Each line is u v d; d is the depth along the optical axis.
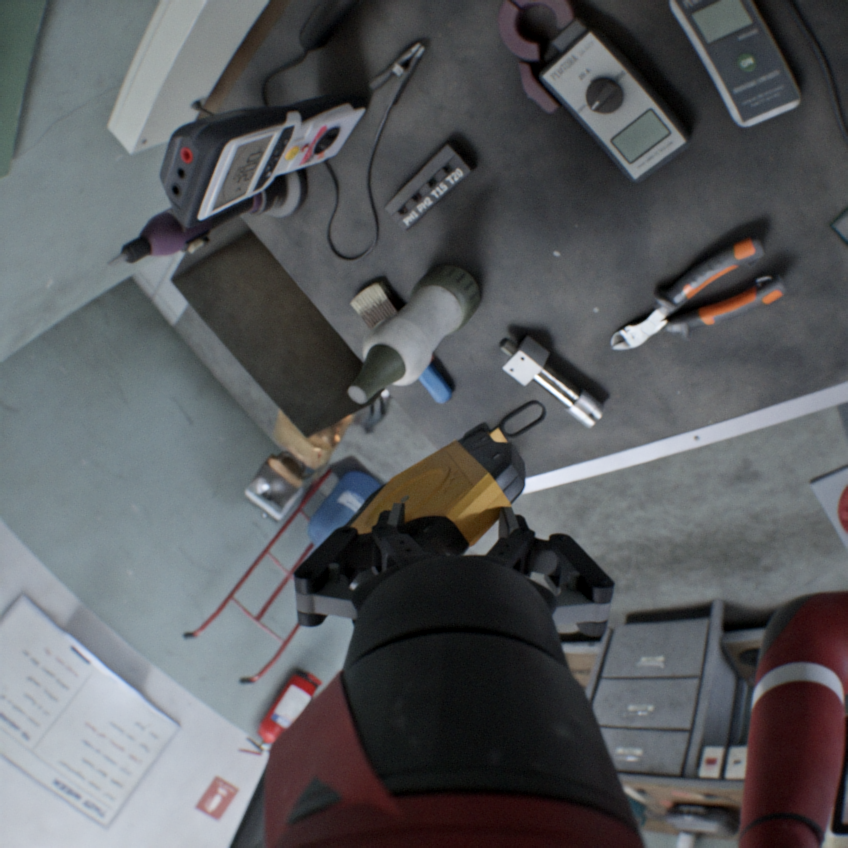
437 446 0.764
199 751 1.938
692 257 0.431
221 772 1.965
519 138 0.432
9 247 0.524
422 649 0.116
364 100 0.456
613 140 0.370
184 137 0.316
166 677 1.966
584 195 0.442
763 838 0.258
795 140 0.319
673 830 1.700
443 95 0.432
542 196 0.461
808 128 0.307
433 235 0.542
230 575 2.339
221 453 2.494
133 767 1.704
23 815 1.302
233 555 2.382
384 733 0.089
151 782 1.737
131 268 0.987
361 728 0.093
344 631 2.672
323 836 0.067
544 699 0.101
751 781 0.331
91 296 0.928
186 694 2.000
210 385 2.551
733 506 1.659
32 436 1.857
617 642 2.186
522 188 0.464
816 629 0.459
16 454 1.788
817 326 0.406
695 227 0.412
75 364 2.071
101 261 0.825
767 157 0.341
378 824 0.066
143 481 2.174
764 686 0.436
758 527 1.661
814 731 0.335
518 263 0.520
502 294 0.553
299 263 0.650
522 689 0.102
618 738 1.770
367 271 0.613
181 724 1.932
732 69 0.291
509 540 0.233
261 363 1.062
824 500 0.718
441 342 0.635
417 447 2.222
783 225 0.369
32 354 1.930
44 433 1.899
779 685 0.413
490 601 0.143
